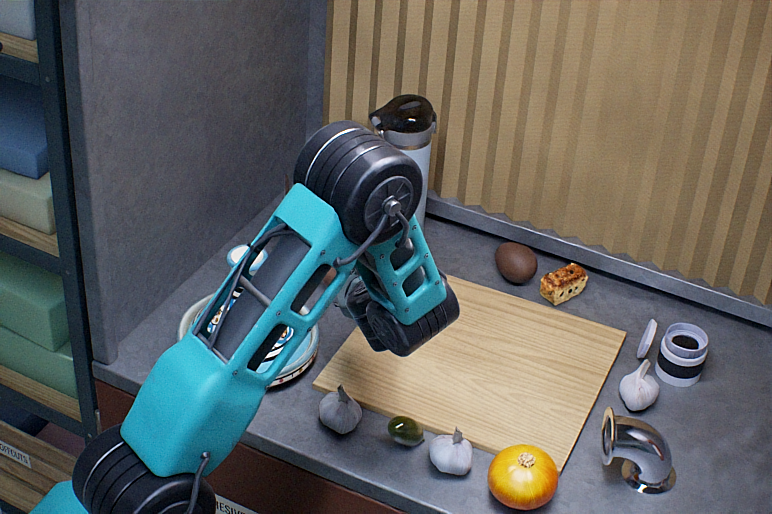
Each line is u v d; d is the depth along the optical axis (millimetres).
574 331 1759
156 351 1683
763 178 1680
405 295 1279
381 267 1230
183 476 1164
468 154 1891
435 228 1973
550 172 1840
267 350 1181
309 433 1572
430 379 1656
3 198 1913
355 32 1868
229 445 1188
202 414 1140
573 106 1773
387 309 1314
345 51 1909
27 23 1686
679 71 1650
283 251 1168
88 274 1564
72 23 1344
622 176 1786
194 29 1611
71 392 2120
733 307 1795
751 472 1554
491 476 1469
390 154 1143
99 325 1610
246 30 1742
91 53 1384
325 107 1981
